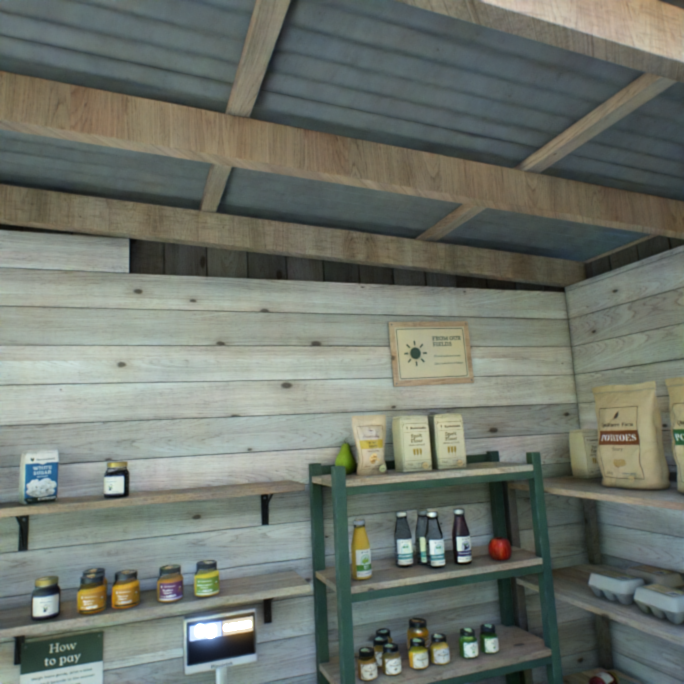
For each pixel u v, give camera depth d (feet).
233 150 4.428
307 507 6.354
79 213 5.904
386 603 6.483
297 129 4.646
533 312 7.852
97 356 5.870
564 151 5.040
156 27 3.775
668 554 6.501
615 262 7.591
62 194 5.877
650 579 5.918
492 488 7.046
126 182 6.018
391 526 6.652
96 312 5.935
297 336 6.638
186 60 4.089
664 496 5.227
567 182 5.551
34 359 5.668
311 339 6.690
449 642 6.361
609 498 5.549
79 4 3.590
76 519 5.566
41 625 4.778
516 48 3.913
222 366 6.287
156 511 5.822
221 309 6.386
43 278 5.816
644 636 6.799
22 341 5.658
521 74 4.203
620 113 4.453
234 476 6.140
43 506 4.980
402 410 6.943
